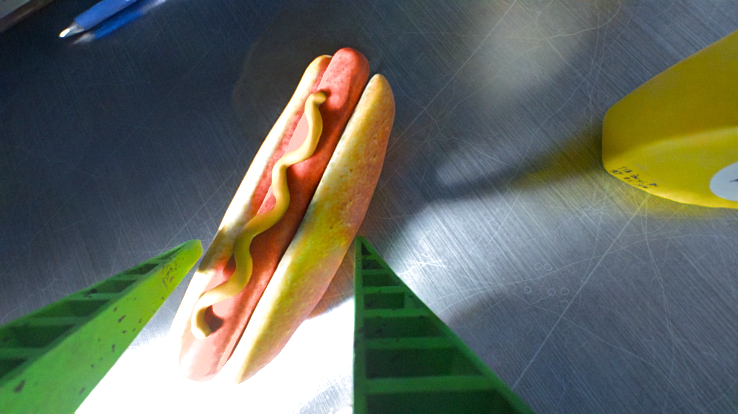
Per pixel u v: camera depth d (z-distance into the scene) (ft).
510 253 0.469
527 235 0.470
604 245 0.452
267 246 0.370
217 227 0.547
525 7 0.544
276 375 0.483
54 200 0.609
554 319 0.443
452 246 0.483
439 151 0.516
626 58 0.501
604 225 0.458
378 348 0.217
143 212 0.575
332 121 0.385
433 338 0.225
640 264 0.441
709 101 0.308
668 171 0.379
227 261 0.390
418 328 0.258
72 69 0.669
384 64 0.563
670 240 0.441
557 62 0.517
